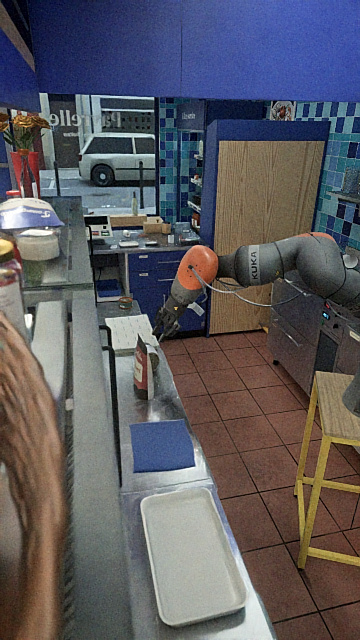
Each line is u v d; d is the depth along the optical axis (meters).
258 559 1.876
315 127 3.212
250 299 3.728
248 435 2.613
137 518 0.959
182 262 1.402
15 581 0.267
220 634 0.748
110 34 1.273
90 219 3.397
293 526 2.031
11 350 0.347
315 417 2.787
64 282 0.814
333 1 1.379
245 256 1.333
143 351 1.302
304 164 3.315
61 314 0.671
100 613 0.266
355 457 2.460
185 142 5.527
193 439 1.200
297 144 3.235
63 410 0.456
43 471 0.236
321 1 1.371
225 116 4.252
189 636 0.745
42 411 0.270
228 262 1.432
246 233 3.448
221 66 1.380
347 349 2.303
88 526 0.322
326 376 1.836
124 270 3.441
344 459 2.443
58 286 0.762
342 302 1.363
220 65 1.378
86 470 0.373
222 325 3.775
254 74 1.414
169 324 1.475
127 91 1.346
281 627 1.631
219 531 0.914
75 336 0.605
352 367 2.274
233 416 2.780
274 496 2.190
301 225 3.536
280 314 3.063
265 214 3.417
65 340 0.601
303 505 1.982
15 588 0.263
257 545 1.937
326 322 2.481
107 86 1.327
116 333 1.756
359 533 2.006
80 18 1.240
